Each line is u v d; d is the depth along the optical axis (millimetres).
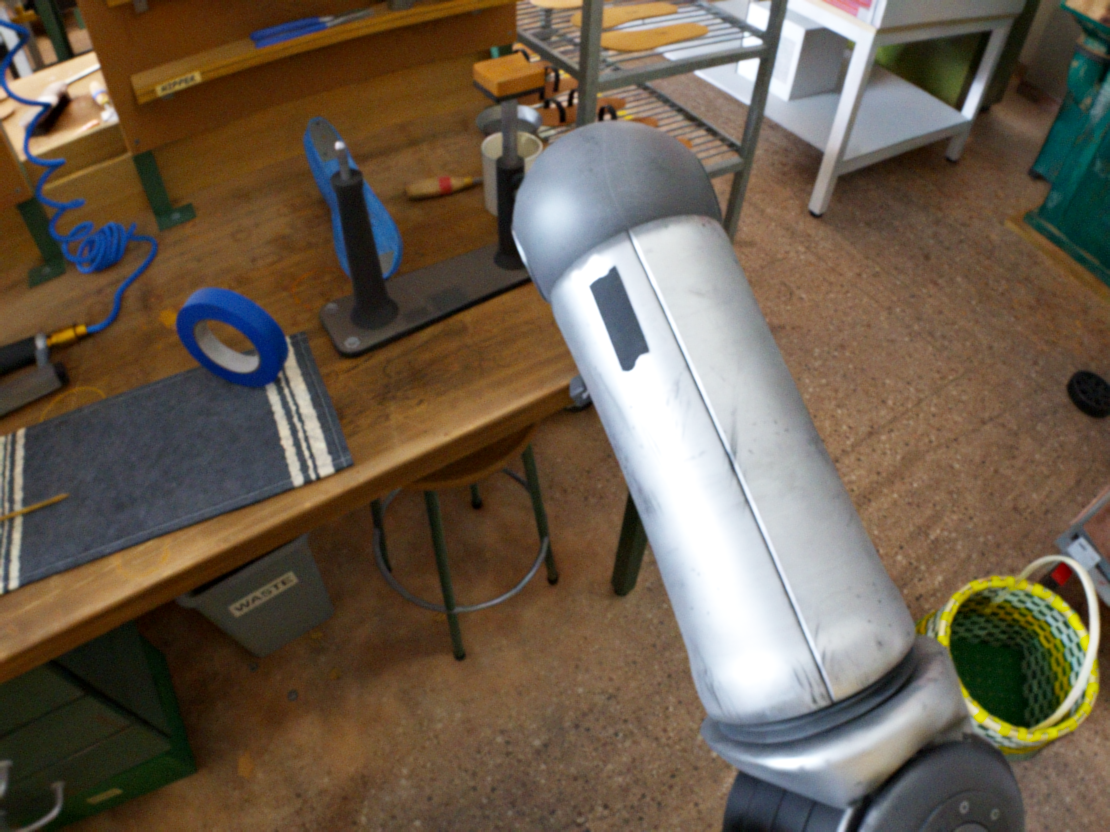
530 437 1043
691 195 272
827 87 2671
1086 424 1944
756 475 240
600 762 1323
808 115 2530
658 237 261
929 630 1319
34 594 584
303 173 1030
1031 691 1392
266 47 801
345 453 705
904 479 1784
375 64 986
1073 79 2256
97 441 696
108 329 808
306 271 885
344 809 1232
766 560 233
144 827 1158
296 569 1255
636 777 1307
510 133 747
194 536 640
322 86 963
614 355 264
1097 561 1340
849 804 212
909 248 2428
